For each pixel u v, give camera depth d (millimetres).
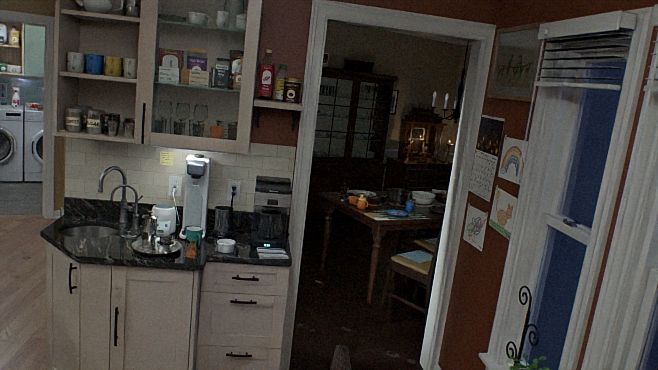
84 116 2665
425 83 7803
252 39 2499
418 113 7582
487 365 2573
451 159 8191
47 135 5385
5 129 6614
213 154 2909
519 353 1633
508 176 2657
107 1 2487
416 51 7584
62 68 2494
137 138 2525
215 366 2679
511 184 2619
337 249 5727
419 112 7562
